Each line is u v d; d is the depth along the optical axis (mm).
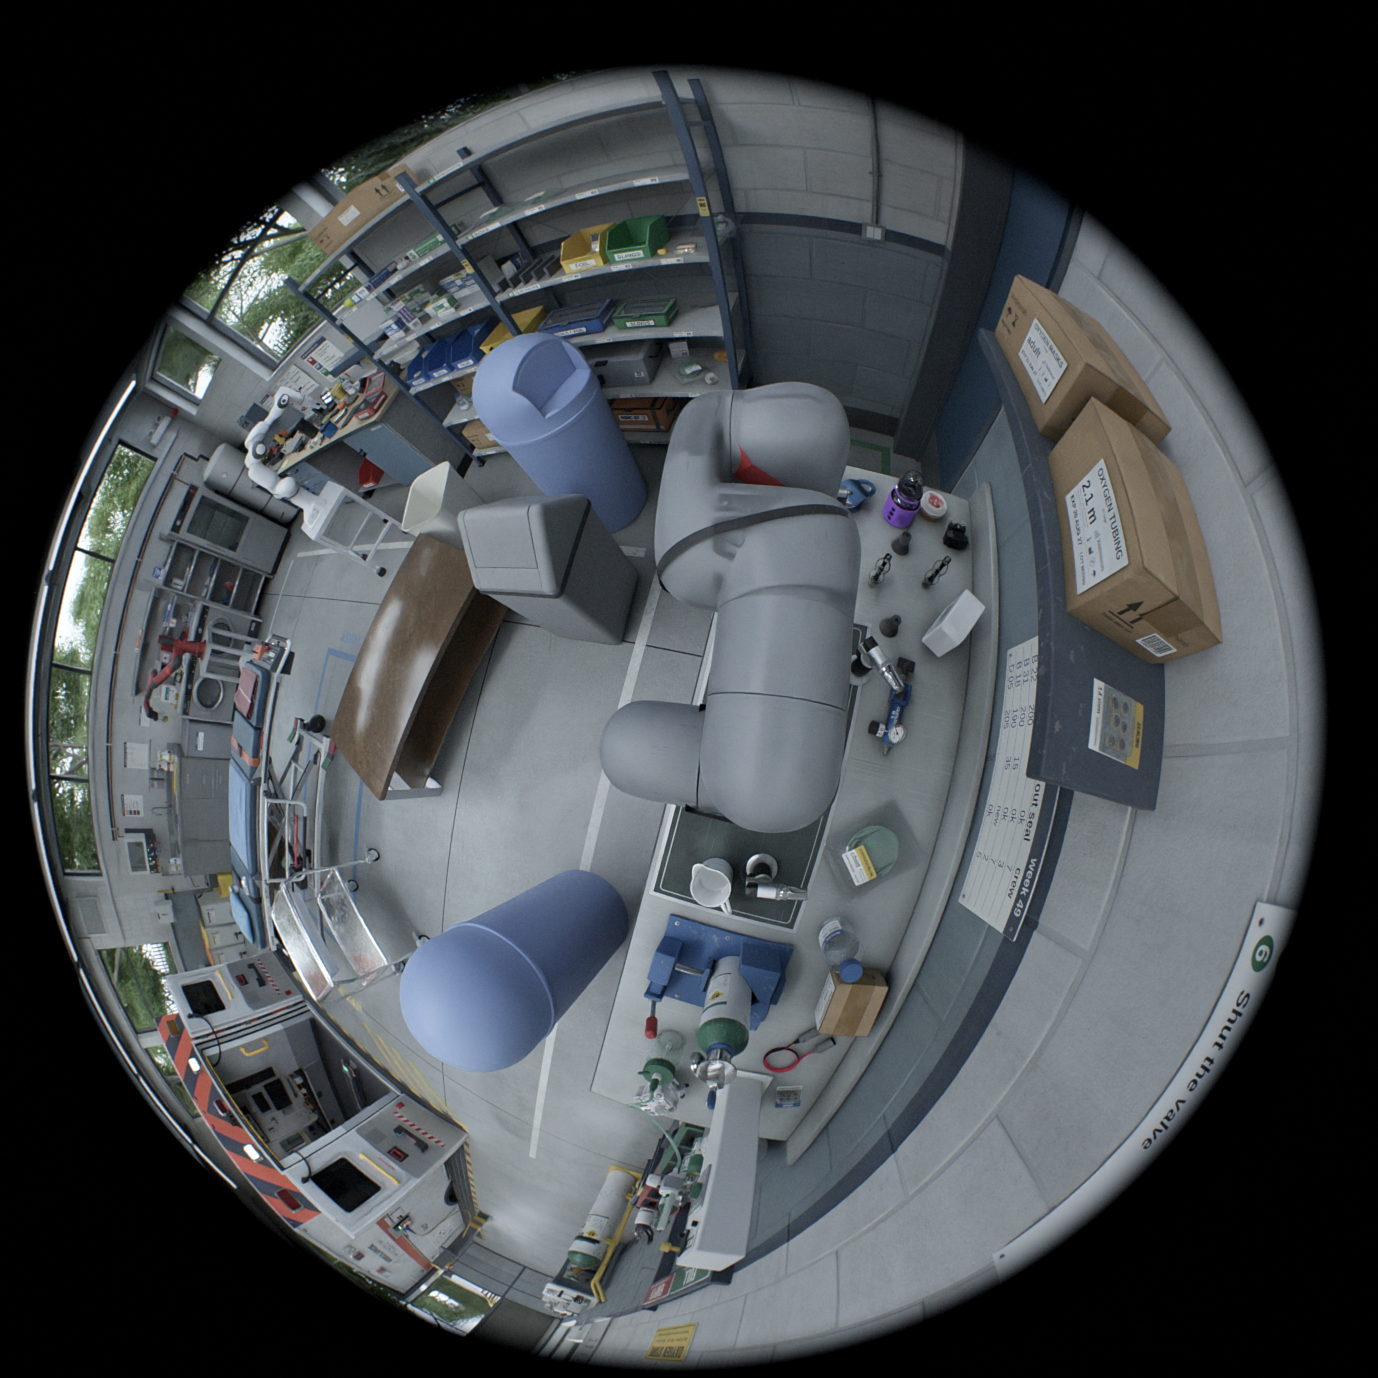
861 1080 545
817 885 698
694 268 920
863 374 1285
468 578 1501
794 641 181
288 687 2460
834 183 334
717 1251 188
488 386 925
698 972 667
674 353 1366
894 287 738
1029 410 237
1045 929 303
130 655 1210
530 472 1380
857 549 197
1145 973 117
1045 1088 153
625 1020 741
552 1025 922
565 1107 1604
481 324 1145
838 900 686
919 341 956
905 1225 137
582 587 1323
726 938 710
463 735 1933
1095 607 191
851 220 491
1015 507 526
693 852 754
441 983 745
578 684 1820
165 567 1432
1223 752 95
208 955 1988
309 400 1181
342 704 1626
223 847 2475
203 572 2046
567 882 1532
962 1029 362
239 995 1529
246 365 811
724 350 1317
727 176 401
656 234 629
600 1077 733
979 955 416
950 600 693
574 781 1776
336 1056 2092
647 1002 736
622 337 1074
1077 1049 148
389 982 1939
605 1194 1217
